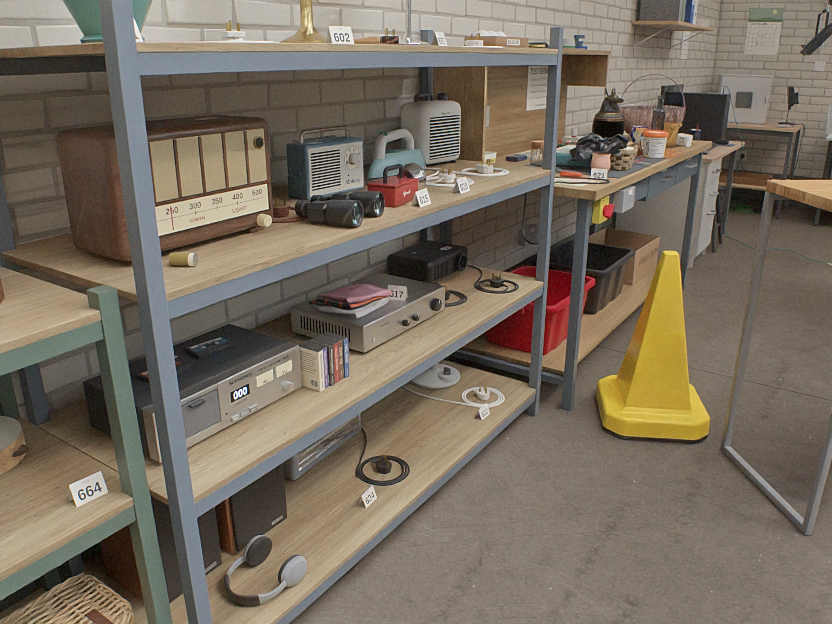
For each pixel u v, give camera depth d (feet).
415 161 7.514
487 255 10.949
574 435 8.456
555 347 9.690
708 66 21.144
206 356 5.223
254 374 5.096
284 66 4.171
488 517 6.948
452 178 7.001
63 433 4.930
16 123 4.634
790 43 20.311
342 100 7.391
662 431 8.238
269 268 4.407
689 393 8.330
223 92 6.058
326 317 6.365
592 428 8.613
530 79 10.850
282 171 6.866
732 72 21.466
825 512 6.938
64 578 5.634
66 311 3.584
